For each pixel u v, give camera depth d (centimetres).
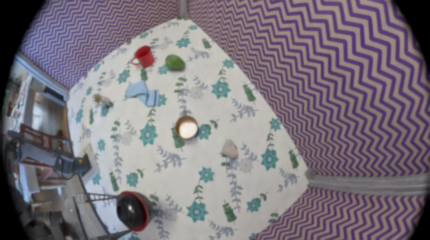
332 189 36.1
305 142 46.3
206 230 42.7
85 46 35.6
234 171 48.3
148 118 48.6
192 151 48.1
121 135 46.0
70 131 41.9
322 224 27.0
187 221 42.7
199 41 58.6
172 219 42.2
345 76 19.8
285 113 48.8
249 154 50.1
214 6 40.3
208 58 56.8
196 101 52.0
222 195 46.1
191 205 44.2
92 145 43.1
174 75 53.3
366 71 13.9
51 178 64.3
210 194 45.8
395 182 10.7
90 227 86.3
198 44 58.1
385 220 8.4
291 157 51.7
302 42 24.9
